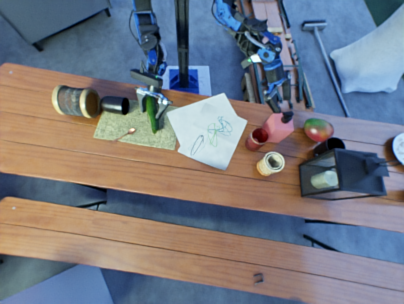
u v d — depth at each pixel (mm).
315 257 954
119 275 1271
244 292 1283
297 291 899
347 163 568
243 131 830
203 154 782
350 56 1840
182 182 739
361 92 1926
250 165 780
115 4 2126
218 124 833
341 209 742
